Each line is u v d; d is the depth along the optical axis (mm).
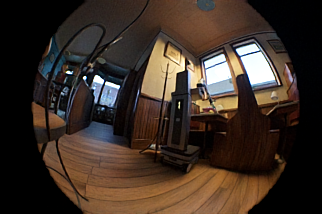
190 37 2368
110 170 487
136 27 2027
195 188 410
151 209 193
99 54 147
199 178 558
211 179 504
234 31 1339
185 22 1751
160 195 337
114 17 1313
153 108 1619
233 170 551
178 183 500
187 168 680
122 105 2280
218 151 827
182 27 1984
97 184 243
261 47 721
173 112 976
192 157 783
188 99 903
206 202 224
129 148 1267
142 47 3107
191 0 798
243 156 538
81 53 2534
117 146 1194
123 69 4581
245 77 699
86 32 1379
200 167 804
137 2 915
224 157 732
